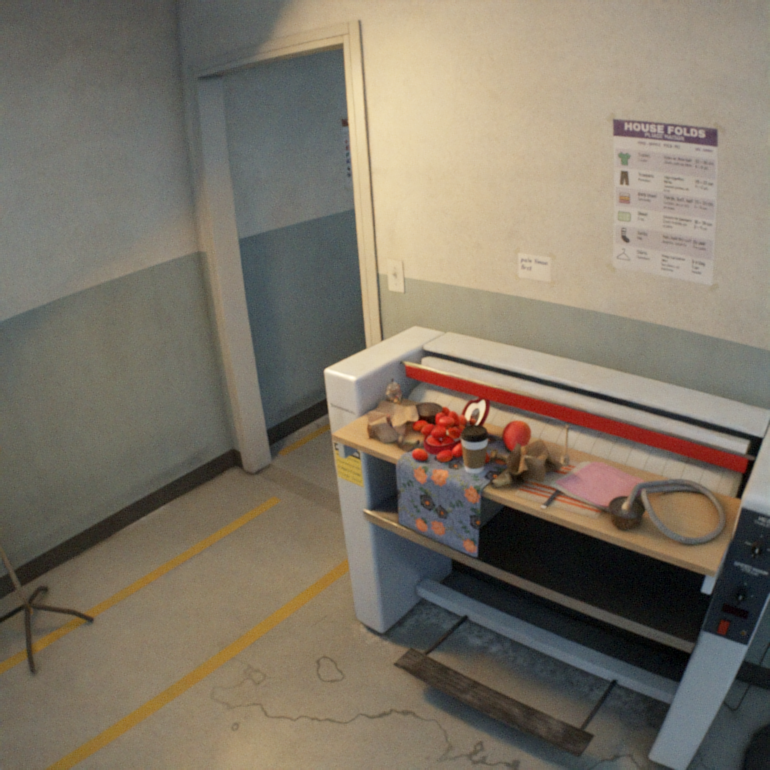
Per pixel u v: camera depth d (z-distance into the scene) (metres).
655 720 1.766
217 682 2.067
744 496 1.150
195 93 2.505
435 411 1.787
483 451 1.477
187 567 2.667
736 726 1.661
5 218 2.110
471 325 2.078
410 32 1.757
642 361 1.724
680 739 1.476
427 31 1.719
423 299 2.167
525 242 1.827
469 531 1.519
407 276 2.172
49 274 2.347
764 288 1.400
